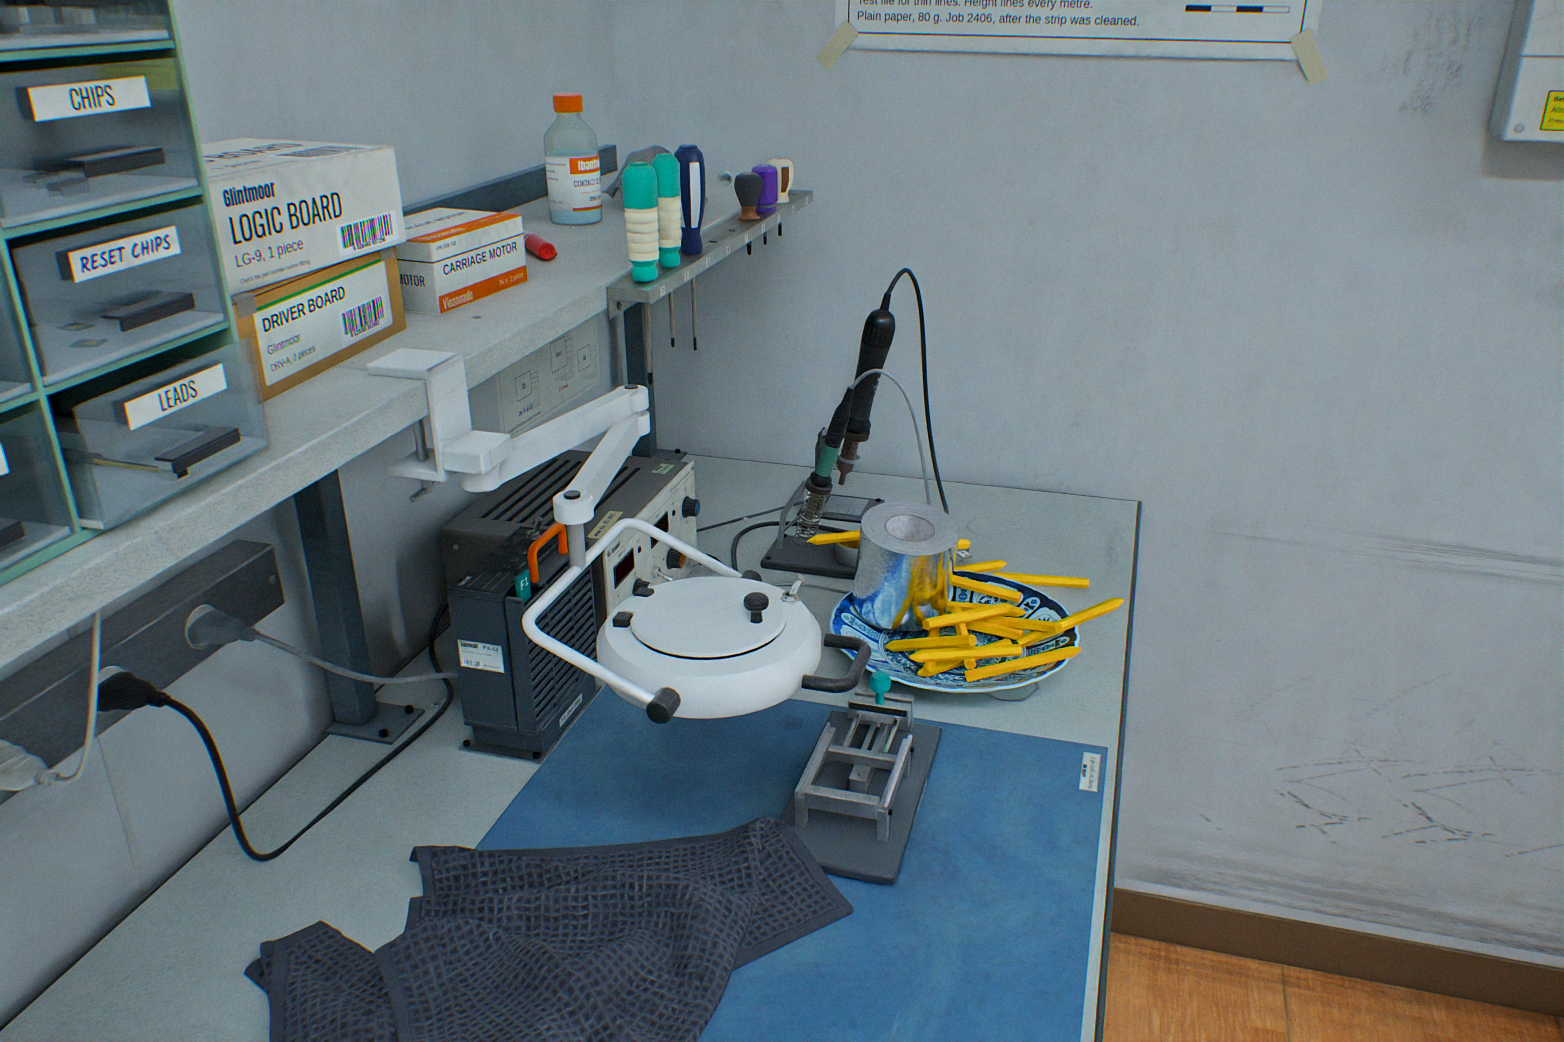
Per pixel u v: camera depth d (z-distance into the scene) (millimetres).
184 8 964
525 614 825
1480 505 1635
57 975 910
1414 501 1657
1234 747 1876
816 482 1485
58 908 944
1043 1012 873
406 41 1248
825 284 1762
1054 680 1284
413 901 953
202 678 1067
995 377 1748
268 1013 875
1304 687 1806
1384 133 1493
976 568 1506
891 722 1144
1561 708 1714
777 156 1707
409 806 1091
